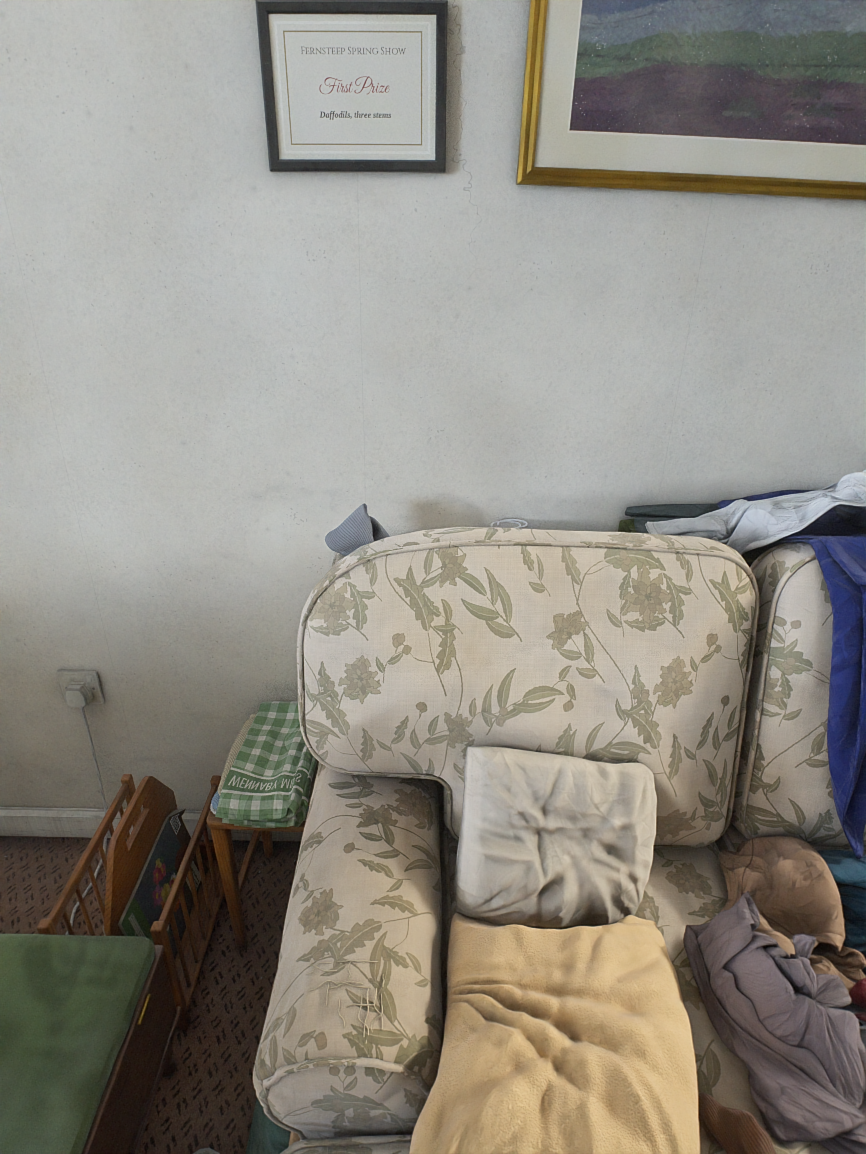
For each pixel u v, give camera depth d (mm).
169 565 1318
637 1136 621
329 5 908
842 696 913
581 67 945
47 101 969
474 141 996
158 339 1124
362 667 932
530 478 1239
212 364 1143
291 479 1238
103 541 1294
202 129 987
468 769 907
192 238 1054
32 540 1292
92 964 992
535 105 961
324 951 789
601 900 858
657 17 918
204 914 1411
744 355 1139
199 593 1347
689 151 992
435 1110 652
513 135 993
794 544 1016
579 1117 628
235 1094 1149
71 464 1223
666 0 909
